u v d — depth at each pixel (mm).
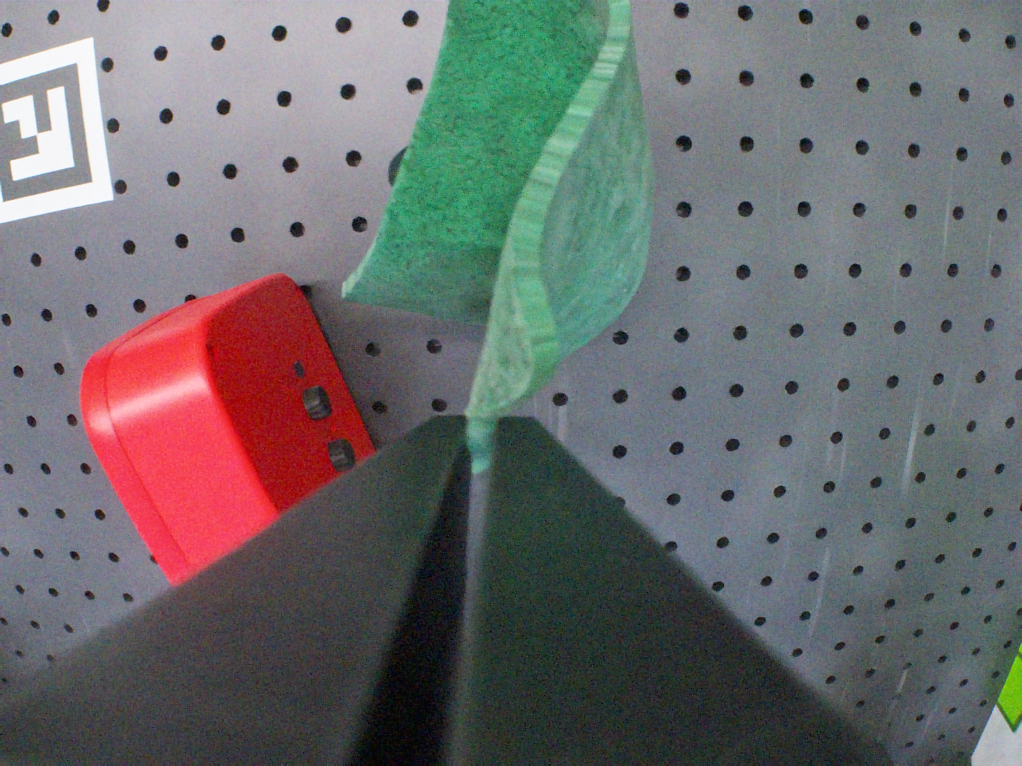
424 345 266
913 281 257
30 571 305
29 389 271
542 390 272
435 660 59
